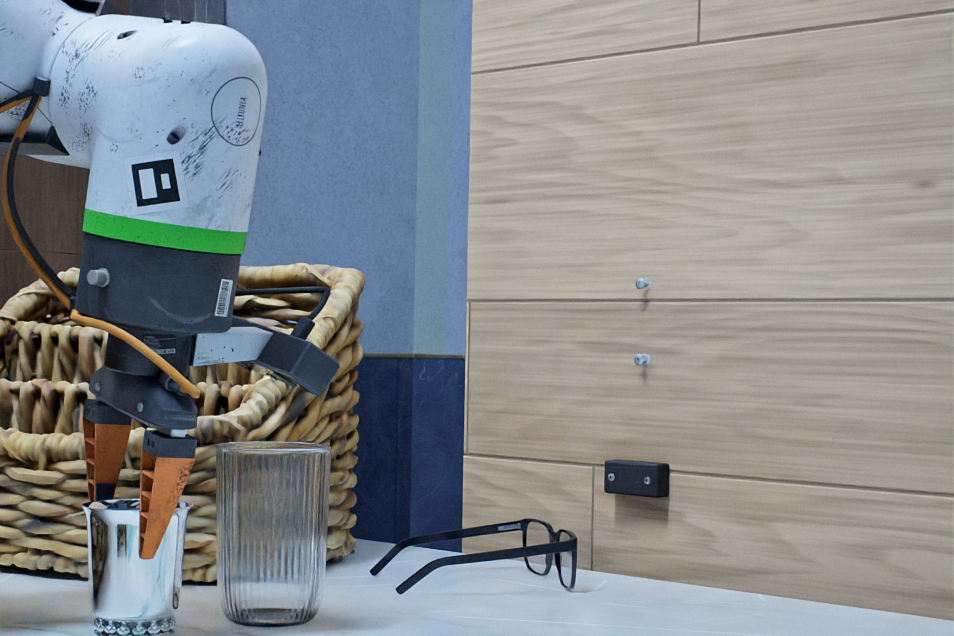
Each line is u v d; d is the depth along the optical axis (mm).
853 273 1318
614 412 1479
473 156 1605
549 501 1528
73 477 1289
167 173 992
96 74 1013
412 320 2943
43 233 2538
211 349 1066
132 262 999
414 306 2946
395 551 1359
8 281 2493
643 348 1459
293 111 2730
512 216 1568
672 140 1442
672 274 1439
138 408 1018
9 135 1073
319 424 1370
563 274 1523
